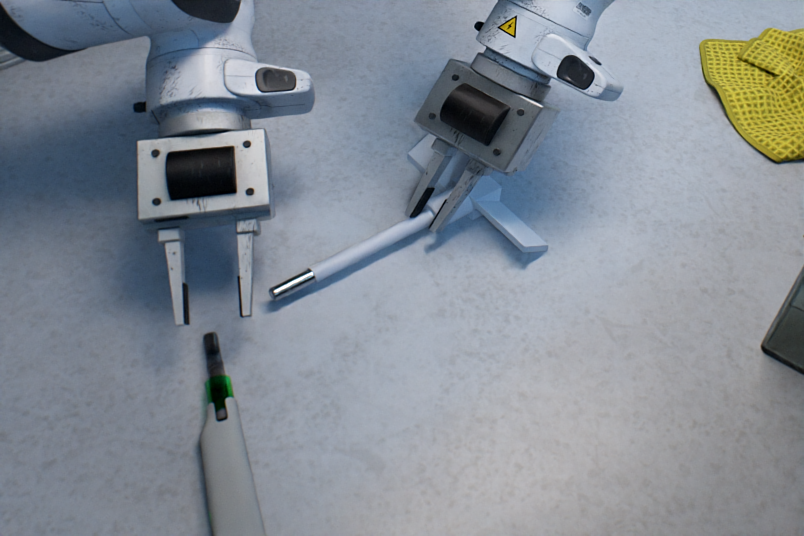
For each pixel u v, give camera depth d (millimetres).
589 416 679
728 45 1106
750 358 738
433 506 610
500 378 699
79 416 634
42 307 704
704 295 787
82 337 686
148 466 610
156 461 614
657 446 664
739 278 807
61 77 931
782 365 735
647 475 645
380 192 848
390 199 842
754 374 725
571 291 776
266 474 615
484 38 770
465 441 652
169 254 674
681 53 1086
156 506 589
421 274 774
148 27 674
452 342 721
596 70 740
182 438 630
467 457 642
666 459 657
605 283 787
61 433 622
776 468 659
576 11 758
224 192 683
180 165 672
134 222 785
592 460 650
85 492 590
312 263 771
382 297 750
